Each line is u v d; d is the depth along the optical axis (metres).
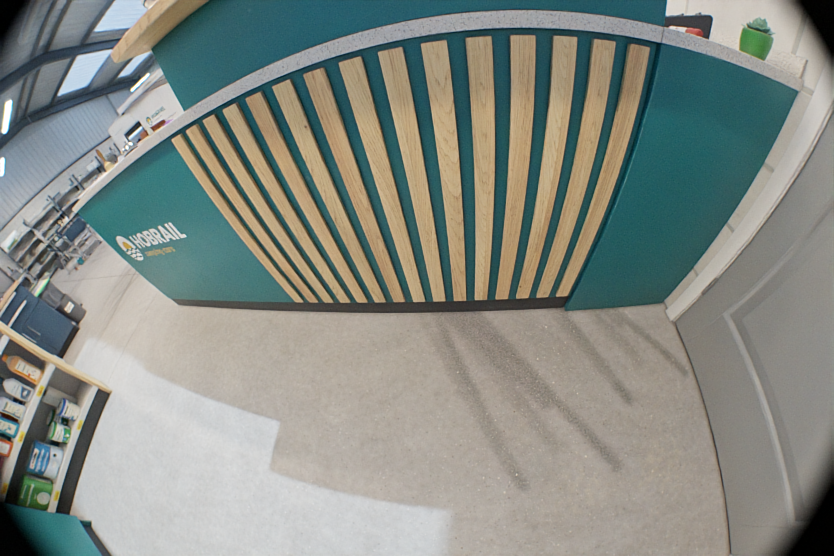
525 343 0.861
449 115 0.429
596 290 0.785
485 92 0.387
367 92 0.406
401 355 0.926
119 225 0.765
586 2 0.232
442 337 0.944
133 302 1.549
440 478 0.631
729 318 0.471
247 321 1.168
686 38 0.210
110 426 0.816
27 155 2.841
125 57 0.241
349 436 0.757
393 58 0.356
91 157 5.298
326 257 0.807
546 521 0.483
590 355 0.771
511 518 0.514
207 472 0.685
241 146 0.508
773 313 0.310
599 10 0.235
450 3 0.278
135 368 1.078
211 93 0.390
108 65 4.097
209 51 0.321
